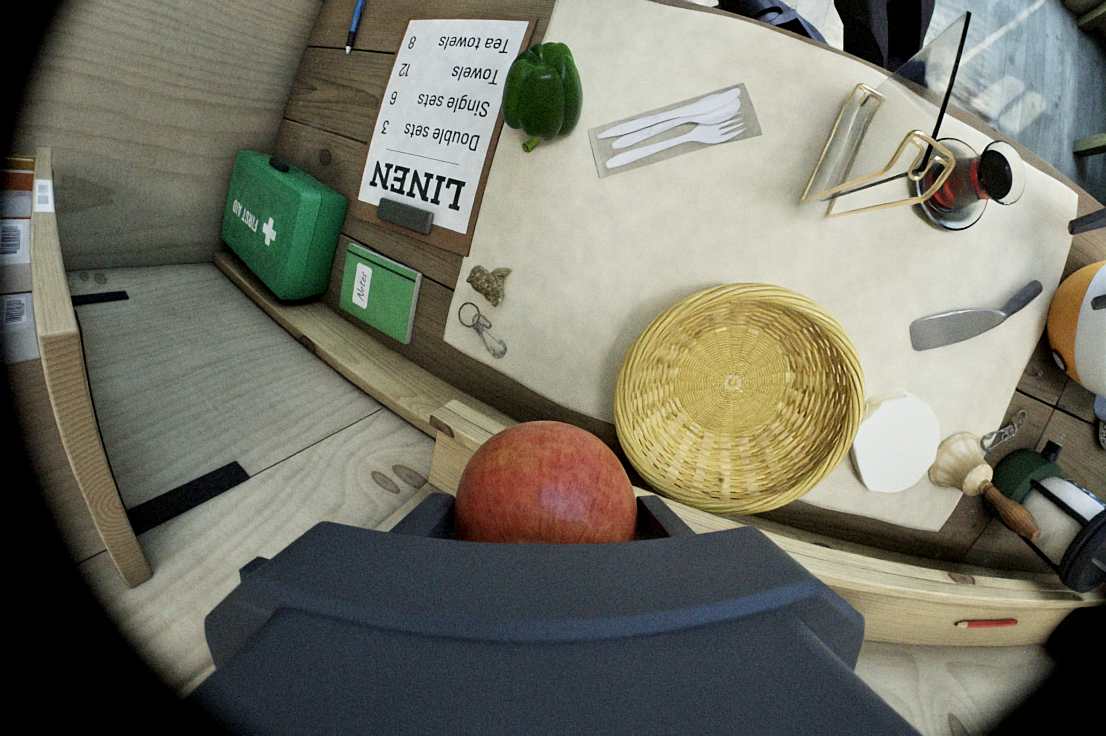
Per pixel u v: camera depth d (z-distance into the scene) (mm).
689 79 373
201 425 222
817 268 357
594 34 393
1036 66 857
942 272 322
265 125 503
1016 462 280
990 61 922
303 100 510
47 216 96
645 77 384
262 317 426
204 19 319
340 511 233
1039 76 858
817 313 285
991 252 304
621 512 97
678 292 391
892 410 323
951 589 183
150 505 130
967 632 183
